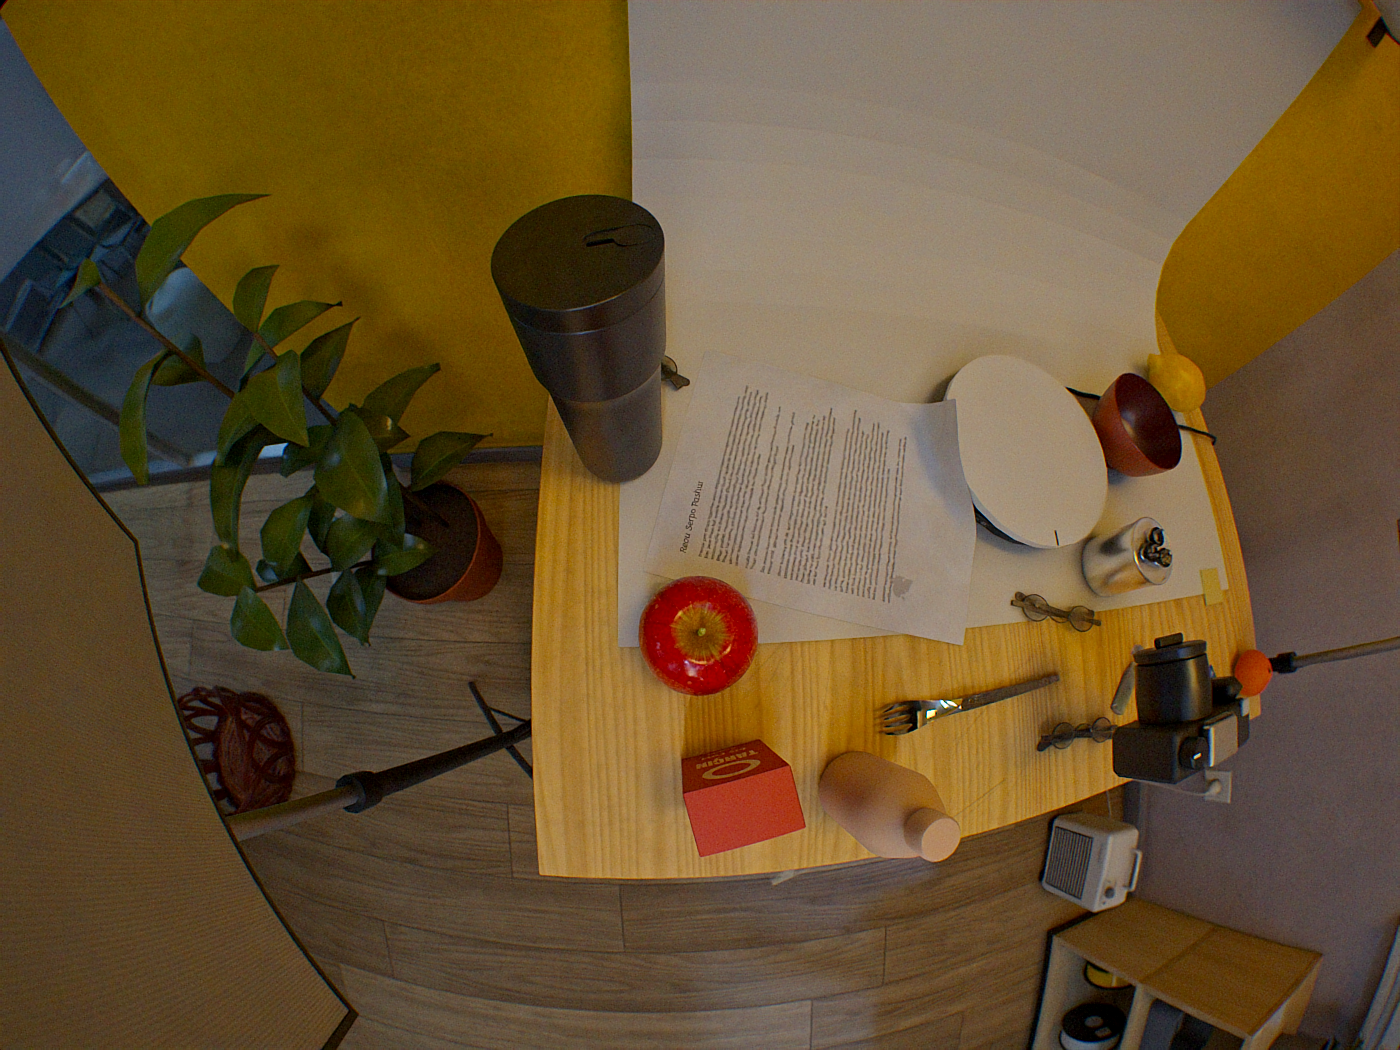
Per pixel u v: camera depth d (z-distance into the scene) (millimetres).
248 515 1091
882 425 432
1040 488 384
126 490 1059
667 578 380
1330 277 362
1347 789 347
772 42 306
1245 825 596
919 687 370
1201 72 200
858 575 390
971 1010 838
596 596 375
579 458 406
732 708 358
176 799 88
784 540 394
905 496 413
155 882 54
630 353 230
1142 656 258
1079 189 410
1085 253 474
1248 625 410
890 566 394
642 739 347
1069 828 919
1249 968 352
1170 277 529
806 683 367
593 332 203
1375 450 368
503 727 1013
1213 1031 373
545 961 851
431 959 814
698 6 271
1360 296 331
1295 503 590
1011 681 376
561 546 384
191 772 107
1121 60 237
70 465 85
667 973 867
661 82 346
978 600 392
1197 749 192
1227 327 598
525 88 346
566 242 197
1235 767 678
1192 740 198
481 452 1126
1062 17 220
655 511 394
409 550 718
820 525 400
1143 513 434
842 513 405
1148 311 508
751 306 461
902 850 234
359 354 717
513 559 1124
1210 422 826
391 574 702
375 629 1046
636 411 293
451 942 838
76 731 52
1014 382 415
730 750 335
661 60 323
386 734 977
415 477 739
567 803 328
